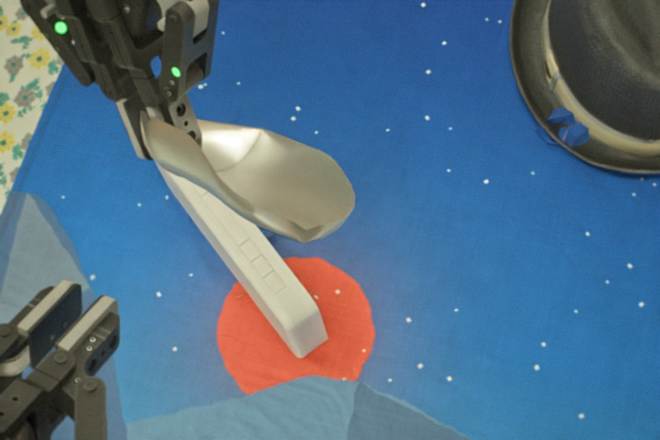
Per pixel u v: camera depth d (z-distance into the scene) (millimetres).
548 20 1119
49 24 599
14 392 439
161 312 1077
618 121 1062
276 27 1179
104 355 486
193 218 1081
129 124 609
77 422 438
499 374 1031
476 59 1148
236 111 1148
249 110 1147
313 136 1131
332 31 1172
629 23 1026
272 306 955
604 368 1024
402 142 1121
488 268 1068
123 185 1128
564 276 1059
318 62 1161
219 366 1054
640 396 1012
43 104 1170
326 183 575
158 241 1103
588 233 1072
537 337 1040
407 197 1100
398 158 1115
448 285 1065
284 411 1034
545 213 1083
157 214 1114
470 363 1036
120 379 1056
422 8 1174
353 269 1078
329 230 530
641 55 1010
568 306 1048
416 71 1148
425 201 1097
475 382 1030
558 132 1105
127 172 1133
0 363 461
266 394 1041
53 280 1097
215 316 1071
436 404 1025
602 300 1048
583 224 1076
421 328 1052
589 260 1063
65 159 1144
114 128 1152
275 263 968
